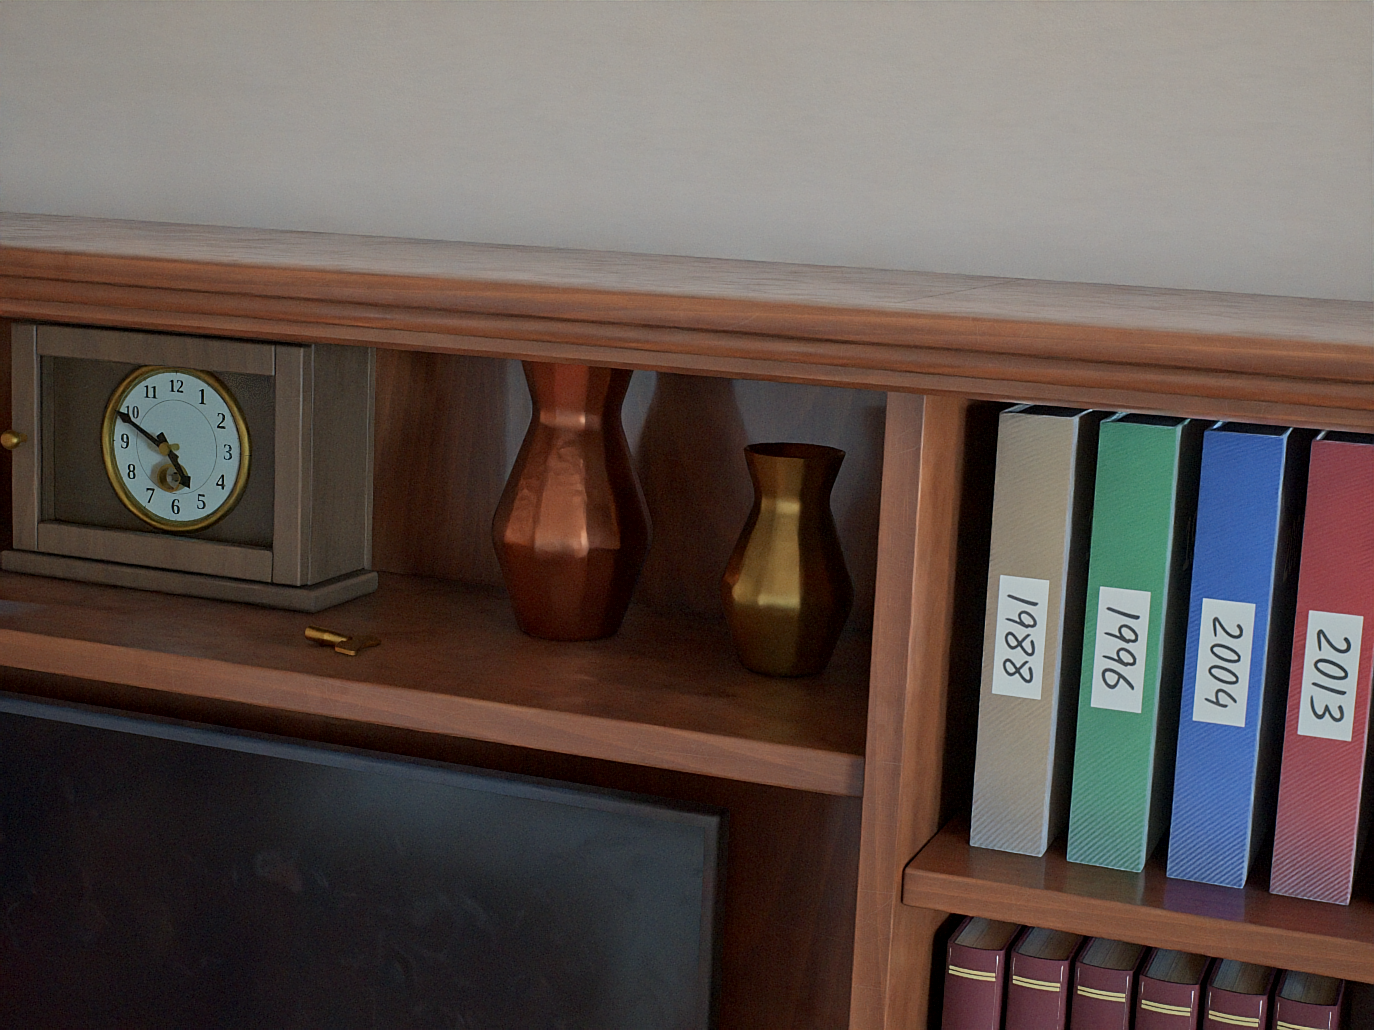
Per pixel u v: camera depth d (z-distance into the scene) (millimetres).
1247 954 1136
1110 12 1419
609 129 1557
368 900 1530
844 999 1551
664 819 1438
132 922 1608
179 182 1694
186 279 1236
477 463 1597
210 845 1573
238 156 1671
